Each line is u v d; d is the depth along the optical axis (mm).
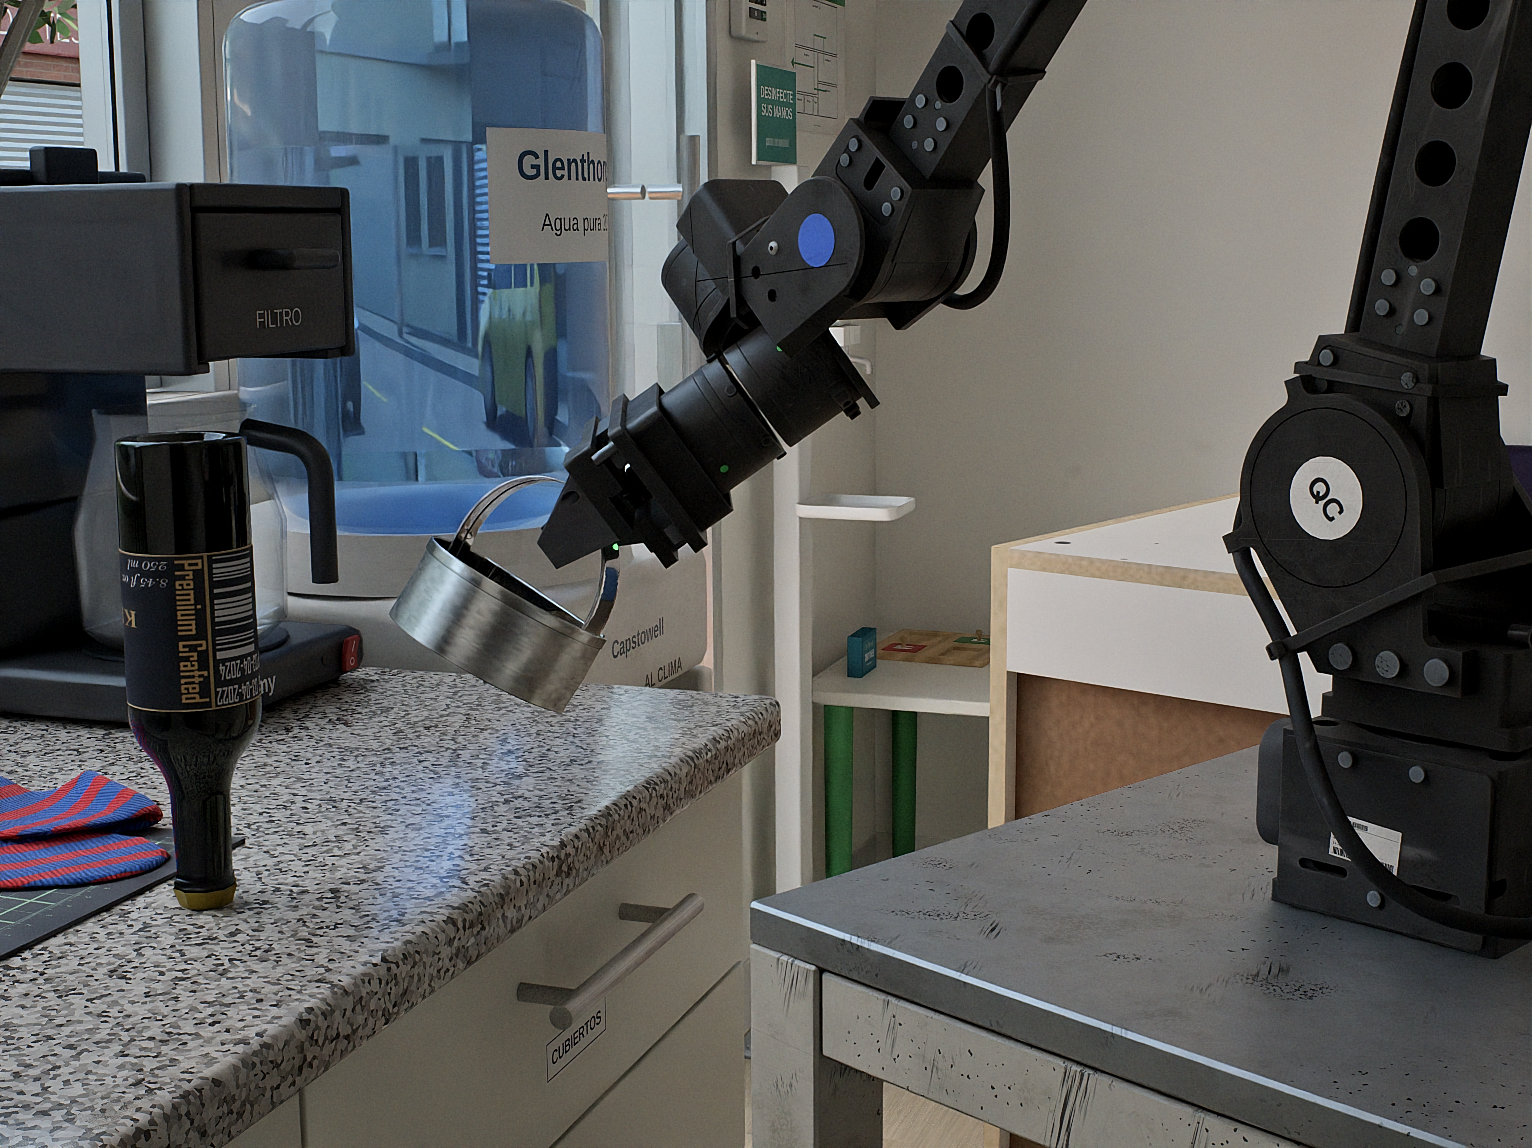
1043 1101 657
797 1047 741
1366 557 713
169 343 1101
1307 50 3231
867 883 771
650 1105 1132
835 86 3235
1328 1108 574
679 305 1002
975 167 895
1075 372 3436
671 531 954
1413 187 711
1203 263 3338
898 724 3537
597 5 2794
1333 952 693
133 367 1111
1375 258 726
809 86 3111
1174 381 3384
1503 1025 627
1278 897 745
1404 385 704
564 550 973
